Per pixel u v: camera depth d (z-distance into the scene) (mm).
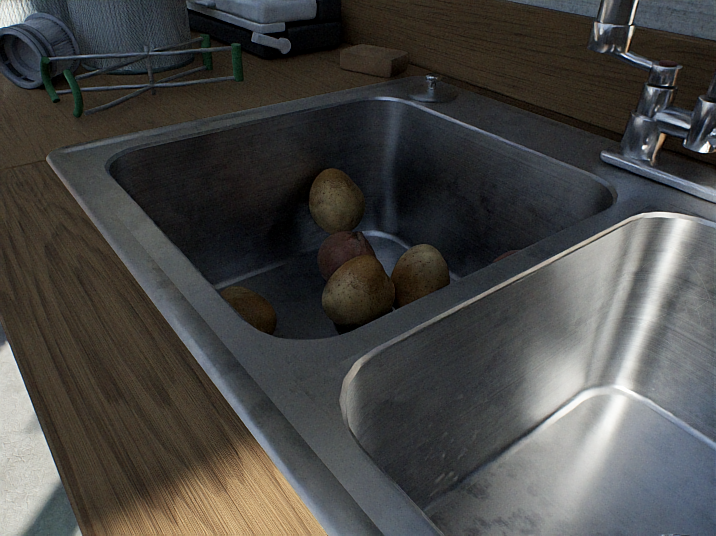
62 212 459
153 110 667
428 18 807
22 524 1184
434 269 615
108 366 316
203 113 663
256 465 264
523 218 619
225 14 893
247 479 258
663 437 523
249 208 683
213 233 667
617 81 620
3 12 774
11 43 711
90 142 572
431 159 707
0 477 1275
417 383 370
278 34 865
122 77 775
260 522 241
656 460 501
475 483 477
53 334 337
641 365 550
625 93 617
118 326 344
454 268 728
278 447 268
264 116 652
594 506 462
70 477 257
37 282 379
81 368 314
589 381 561
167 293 366
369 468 262
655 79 508
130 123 630
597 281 477
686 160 541
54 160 533
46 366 314
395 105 724
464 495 468
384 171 771
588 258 449
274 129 660
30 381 305
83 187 488
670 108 513
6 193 484
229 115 648
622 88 618
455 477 465
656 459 502
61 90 673
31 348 326
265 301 589
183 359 322
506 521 449
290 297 686
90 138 591
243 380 304
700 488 479
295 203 723
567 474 487
